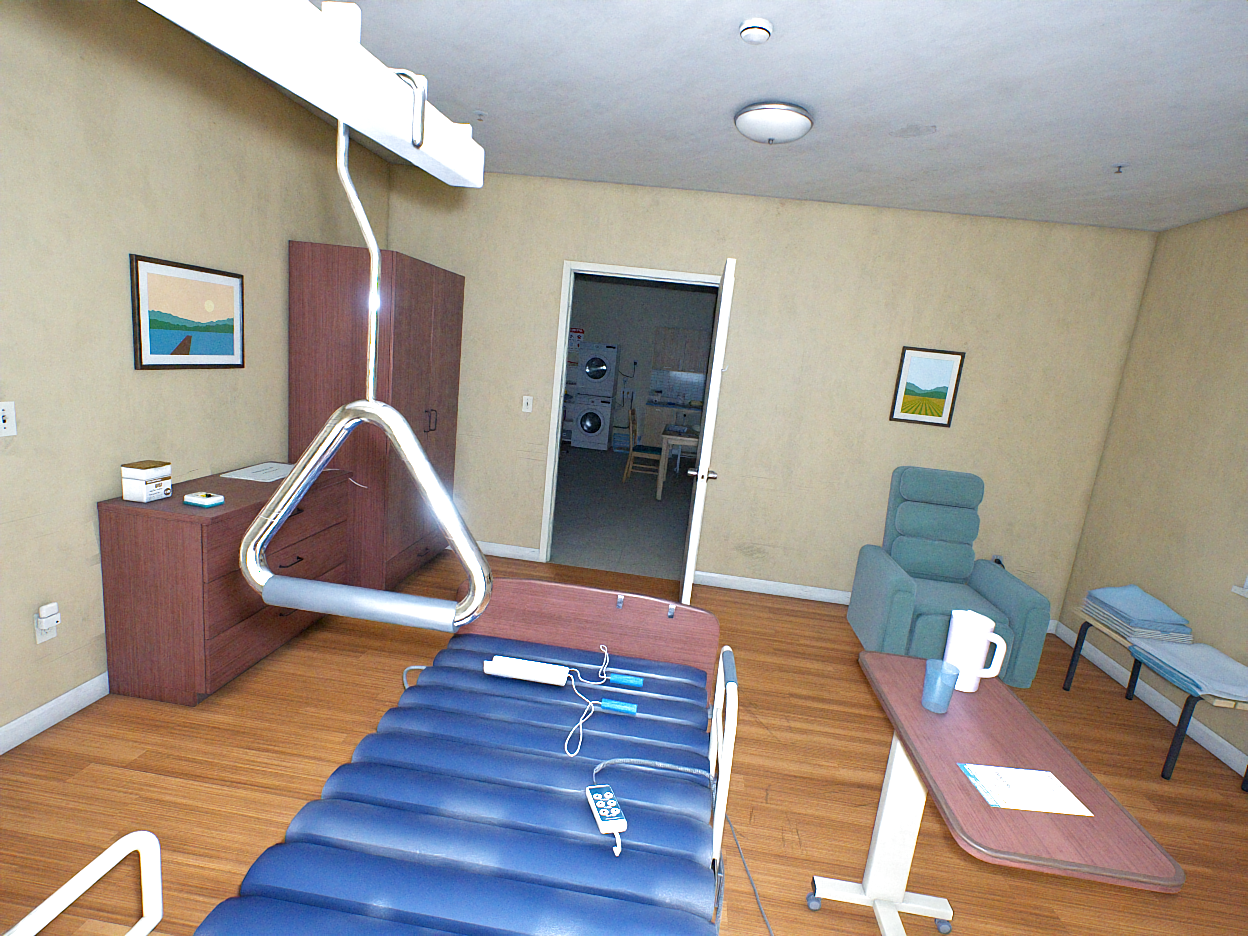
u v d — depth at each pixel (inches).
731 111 107.60
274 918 41.14
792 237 160.05
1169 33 71.78
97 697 98.48
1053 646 162.33
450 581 161.14
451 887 44.87
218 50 105.89
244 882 44.36
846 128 109.45
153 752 88.43
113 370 94.69
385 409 19.45
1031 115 96.48
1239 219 128.74
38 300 82.73
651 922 43.87
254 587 20.83
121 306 94.67
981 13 71.92
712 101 104.35
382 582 141.97
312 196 136.30
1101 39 74.43
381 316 130.68
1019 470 164.86
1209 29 70.23
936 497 143.99
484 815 52.60
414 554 156.21
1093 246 153.44
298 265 130.49
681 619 83.72
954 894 79.10
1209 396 130.62
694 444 272.20
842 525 172.28
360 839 48.66
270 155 122.01
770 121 102.86
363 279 129.64
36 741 88.06
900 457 167.36
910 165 124.39
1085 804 48.08
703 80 96.93
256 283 122.59
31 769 82.84
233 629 102.09
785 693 123.75
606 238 164.74
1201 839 94.53
